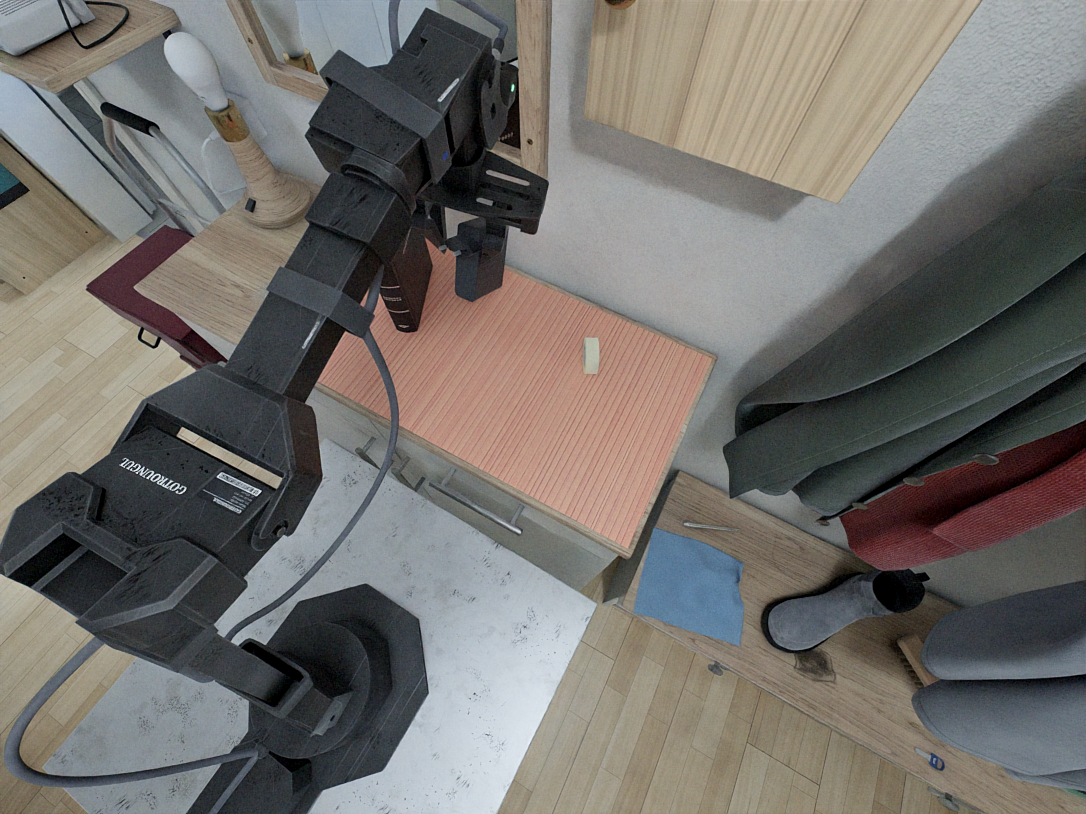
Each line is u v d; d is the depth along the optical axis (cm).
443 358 71.9
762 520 108.3
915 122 39.3
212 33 72.4
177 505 22.2
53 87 64.4
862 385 44.2
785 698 92.4
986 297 33.0
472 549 62.1
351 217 25.7
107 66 95.4
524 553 119.0
